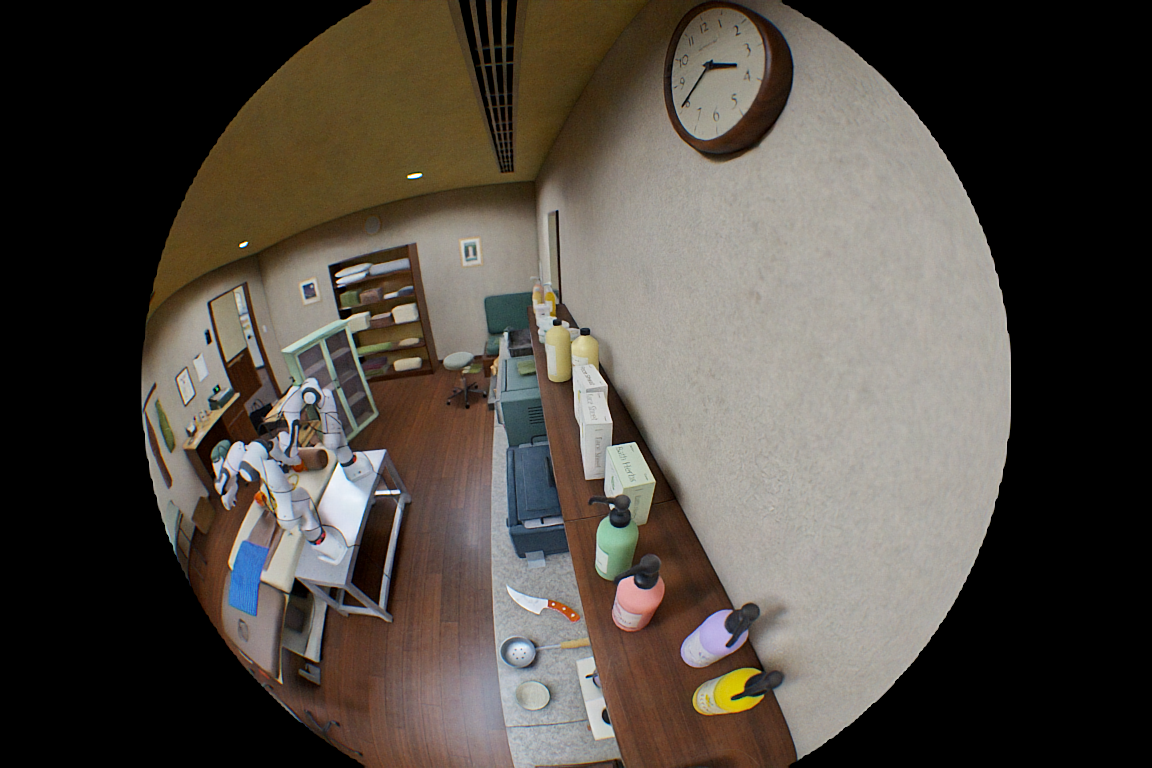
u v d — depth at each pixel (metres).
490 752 0.659
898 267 0.136
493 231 3.620
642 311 0.713
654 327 0.658
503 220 3.573
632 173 0.617
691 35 0.206
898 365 0.155
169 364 0.991
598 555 0.446
